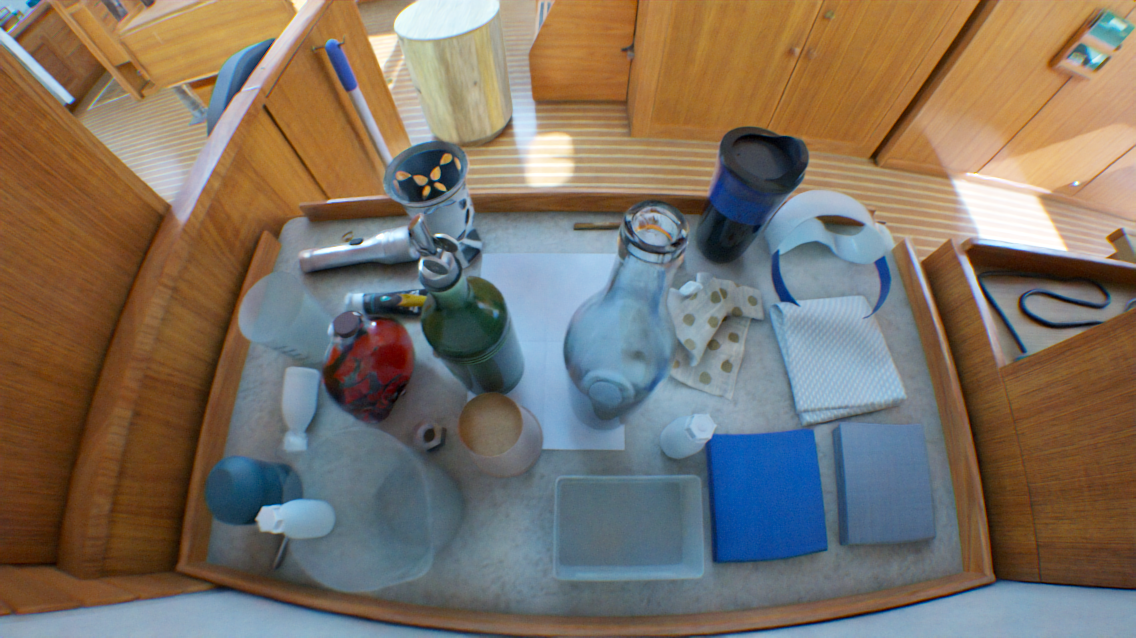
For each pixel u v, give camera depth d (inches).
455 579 14.79
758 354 17.87
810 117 60.33
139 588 10.53
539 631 12.84
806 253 19.86
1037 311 15.94
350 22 26.53
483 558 15.10
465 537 15.43
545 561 14.99
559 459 16.51
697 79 56.66
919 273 17.80
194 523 14.57
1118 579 7.22
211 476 12.85
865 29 44.30
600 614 14.13
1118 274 15.68
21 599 6.41
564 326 18.68
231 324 17.98
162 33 54.82
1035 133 50.17
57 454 10.38
